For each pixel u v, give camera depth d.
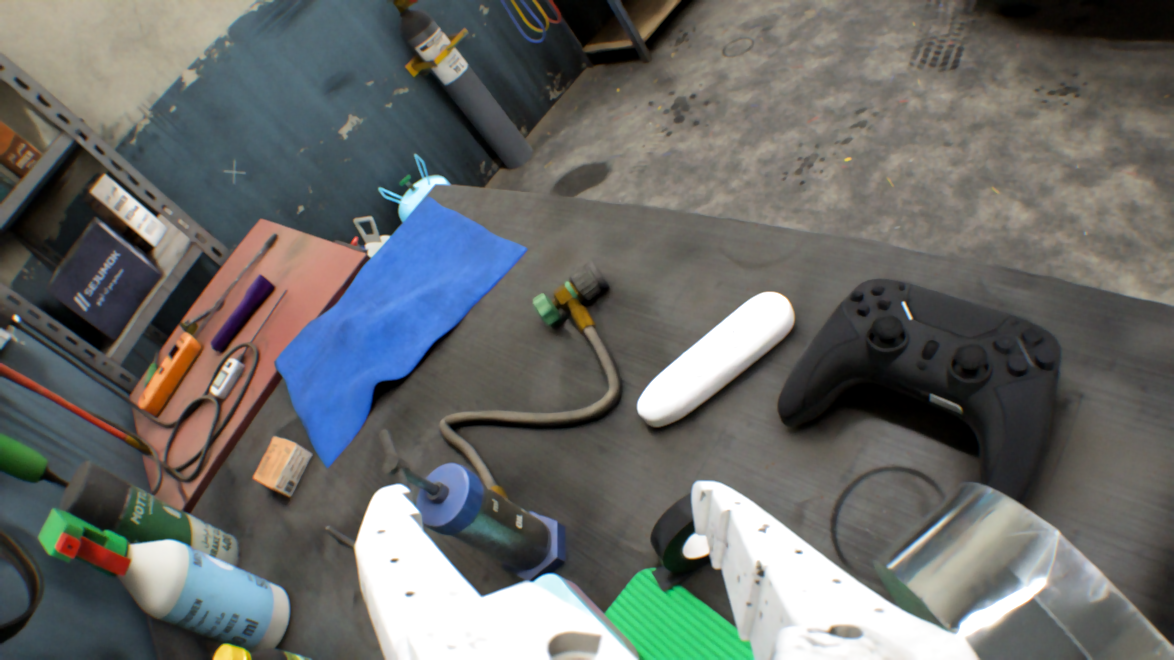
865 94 1.838
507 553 0.382
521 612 0.067
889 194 1.569
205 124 1.890
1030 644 0.148
